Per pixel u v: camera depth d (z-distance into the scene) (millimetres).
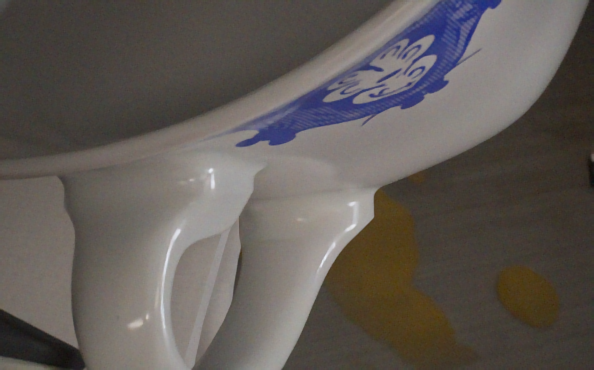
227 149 117
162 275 113
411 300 319
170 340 113
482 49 120
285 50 177
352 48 98
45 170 104
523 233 335
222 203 120
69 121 161
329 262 146
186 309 239
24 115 152
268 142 118
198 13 182
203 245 243
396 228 330
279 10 179
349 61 98
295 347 309
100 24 178
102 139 162
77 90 168
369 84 113
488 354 314
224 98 176
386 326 314
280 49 177
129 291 112
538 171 346
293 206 146
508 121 146
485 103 136
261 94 99
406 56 111
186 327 238
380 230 329
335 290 319
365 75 110
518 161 347
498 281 326
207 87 177
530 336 318
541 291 325
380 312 316
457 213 336
